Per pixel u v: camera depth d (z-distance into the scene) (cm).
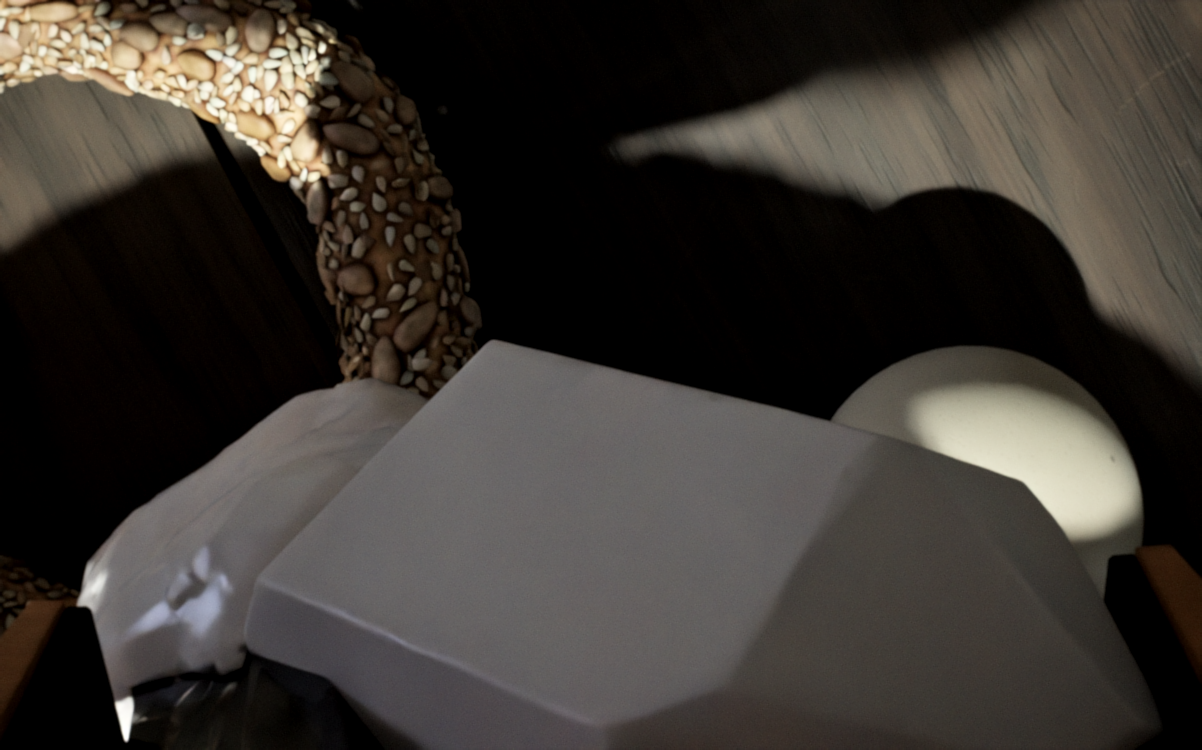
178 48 22.7
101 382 25.0
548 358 11.3
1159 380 23.7
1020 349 23.8
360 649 10.4
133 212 24.7
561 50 24.0
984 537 9.6
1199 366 23.6
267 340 24.7
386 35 24.2
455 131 24.2
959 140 23.6
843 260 23.9
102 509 25.1
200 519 12.2
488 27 24.0
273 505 11.8
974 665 9.2
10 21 23.0
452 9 24.1
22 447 25.2
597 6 23.9
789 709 9.0
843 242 23.9
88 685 11.0
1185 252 23.5
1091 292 23.7
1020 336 23.8
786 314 24.0
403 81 24.2
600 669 9.4
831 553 9.4
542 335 24.4
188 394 24.9
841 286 24.0
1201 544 23.8
